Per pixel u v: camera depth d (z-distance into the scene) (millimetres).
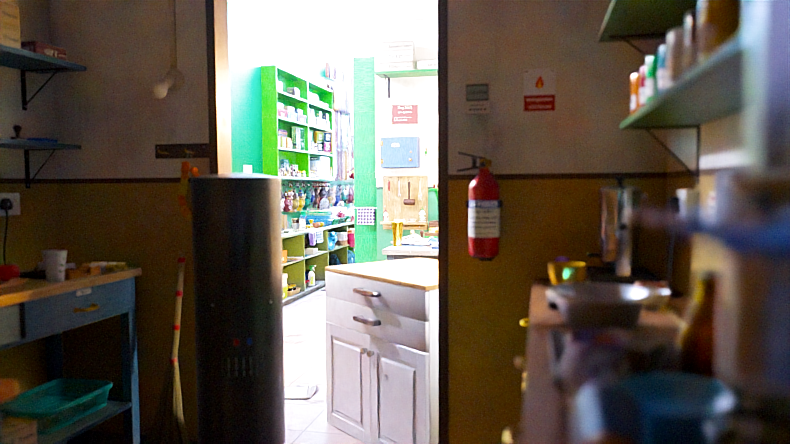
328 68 8485
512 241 2264
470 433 2344
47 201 2642
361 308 2804
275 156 6648
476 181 2164
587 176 2191
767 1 436
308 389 3515
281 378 2283
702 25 986
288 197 7156
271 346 2218
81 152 2655
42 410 2446
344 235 7906
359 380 2838
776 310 432
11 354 2466
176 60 2523
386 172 5436
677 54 1214
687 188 1831
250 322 2157
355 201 5777
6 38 2212
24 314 1989
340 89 8636
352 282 2854
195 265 2192
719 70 869
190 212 2491
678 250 1943
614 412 683
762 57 439
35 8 2572
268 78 6612
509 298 2279
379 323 2680
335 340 3000
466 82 2250
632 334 1153
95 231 2663
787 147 438
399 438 2613
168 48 2531
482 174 2172
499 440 2320
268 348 2206
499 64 2236
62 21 2637
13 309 1944
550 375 1072
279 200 2257
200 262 2162
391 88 5380
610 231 1950
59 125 2671
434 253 3451
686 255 1837
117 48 2585
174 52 2513
